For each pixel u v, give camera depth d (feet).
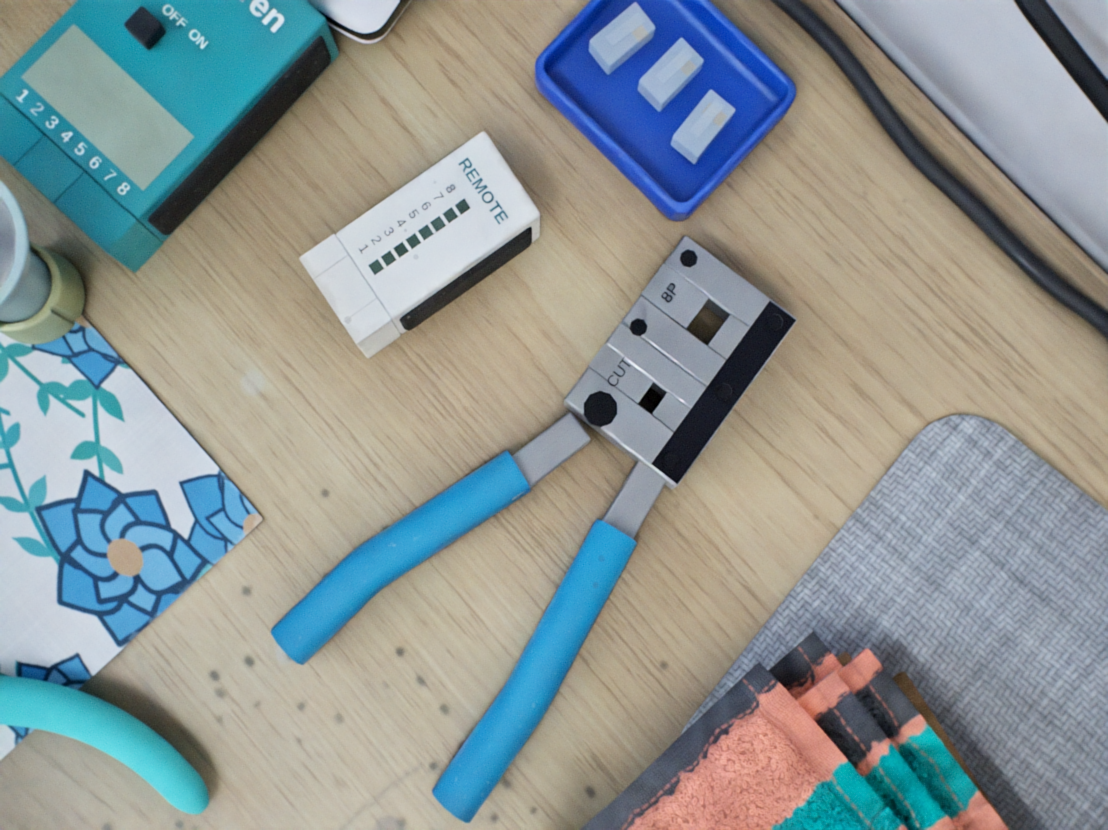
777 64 1.322
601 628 1.244
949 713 1.229
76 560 1.249
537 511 1.260
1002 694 1.231
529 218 1.212
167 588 1.246
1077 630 1.239
